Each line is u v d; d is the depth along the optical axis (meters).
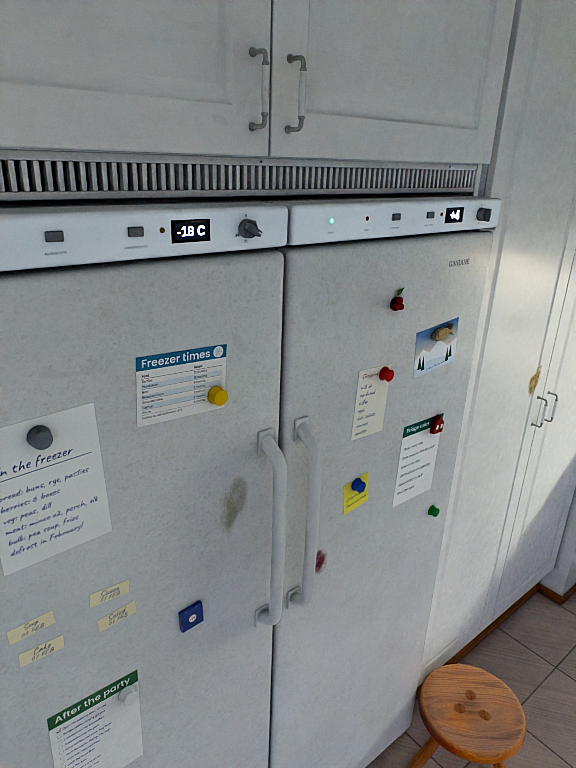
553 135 1.372
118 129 0.709
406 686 1.710
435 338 1.197
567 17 1.256
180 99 0.748
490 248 1.248
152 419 0.812
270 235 0.843
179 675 1.024
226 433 0.913
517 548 2.123
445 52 1.042
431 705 1.722
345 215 0.930
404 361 1.171
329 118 0.917
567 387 1.936
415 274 1.103
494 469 1.760
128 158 0.750
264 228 0.832
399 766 1.815
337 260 0.953
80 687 0.883
